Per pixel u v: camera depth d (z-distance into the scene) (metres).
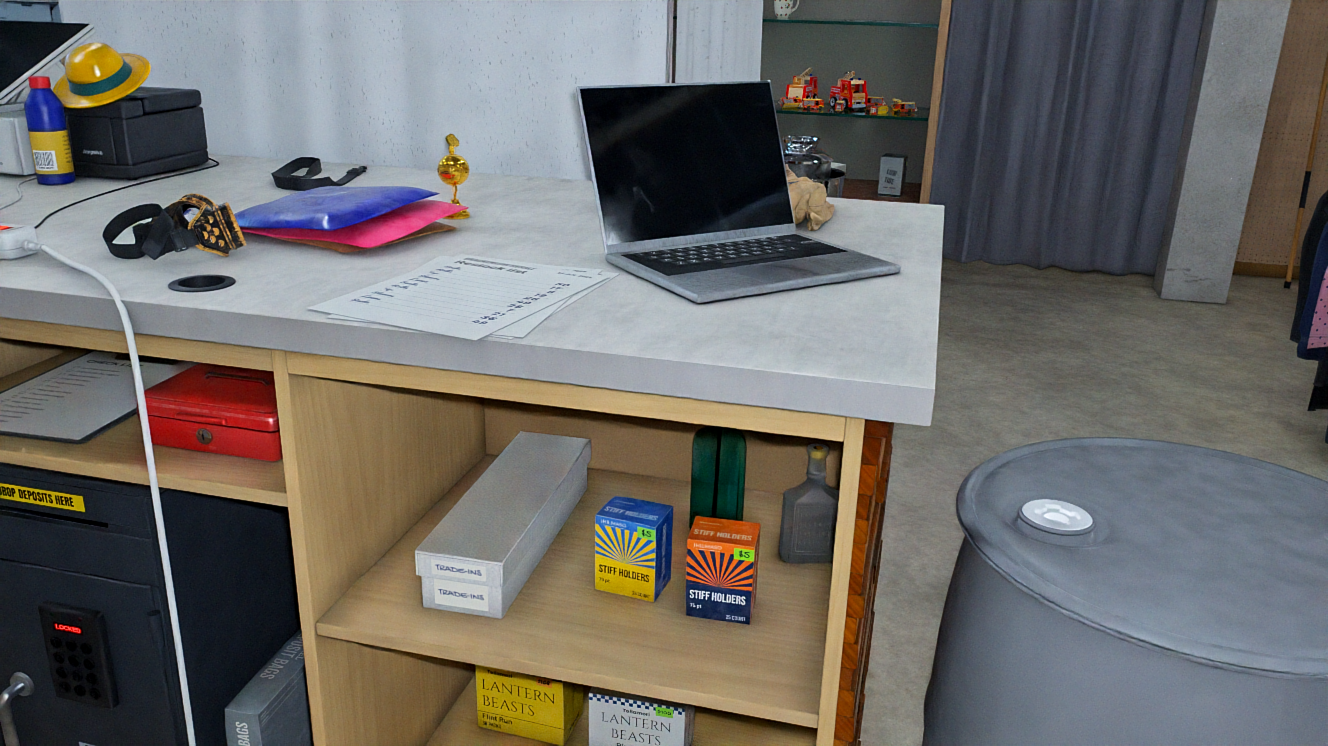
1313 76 4.686
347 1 1.948
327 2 1.968
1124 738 0.934
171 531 1.367
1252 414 3.353
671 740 1.575
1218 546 1.041
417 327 1.077
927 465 2.940
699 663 1.227
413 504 1.514
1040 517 1.079
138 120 1.783
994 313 4.335
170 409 1.318
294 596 1.668
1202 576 0.986
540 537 1.427
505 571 1.284
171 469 1.286
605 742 1.604
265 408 1.289
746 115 1.463
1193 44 4.501
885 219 1.640
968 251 5.000
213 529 1.451
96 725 1.487
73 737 1.508
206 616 1.457
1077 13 4.534
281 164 1.988
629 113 1.373
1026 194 4.898
